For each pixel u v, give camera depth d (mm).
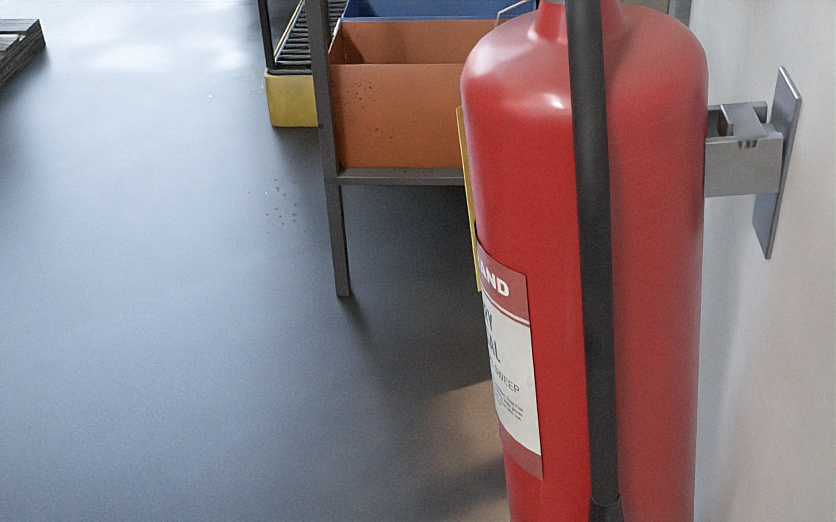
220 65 3446
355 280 2328
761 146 510
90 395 2031
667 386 569
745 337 606
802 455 489
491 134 496
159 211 2635
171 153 2910
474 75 503
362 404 1971
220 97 3223
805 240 488
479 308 2215
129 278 2378
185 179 2775
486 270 562
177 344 2158
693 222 524
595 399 537
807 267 485
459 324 2170
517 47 499
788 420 514
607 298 498
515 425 610
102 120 3120
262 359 2102
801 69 498
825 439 455
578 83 450
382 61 2237
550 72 474
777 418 534
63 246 2512
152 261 2435
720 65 684
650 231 503
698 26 764
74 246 2509
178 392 2026
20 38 3507
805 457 484
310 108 2973
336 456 1855
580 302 525
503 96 482
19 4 4082
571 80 454
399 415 1939
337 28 2161
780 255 532
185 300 2293
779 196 528
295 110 2982
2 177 2835
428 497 1760
